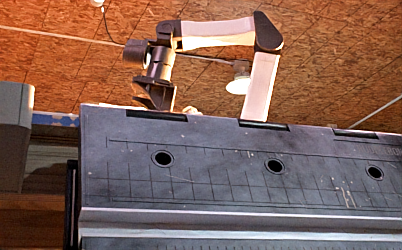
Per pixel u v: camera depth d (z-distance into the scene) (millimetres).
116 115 693
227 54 3574
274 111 4454
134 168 643
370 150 804
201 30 1318
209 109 4342
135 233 613
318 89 4129
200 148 698
